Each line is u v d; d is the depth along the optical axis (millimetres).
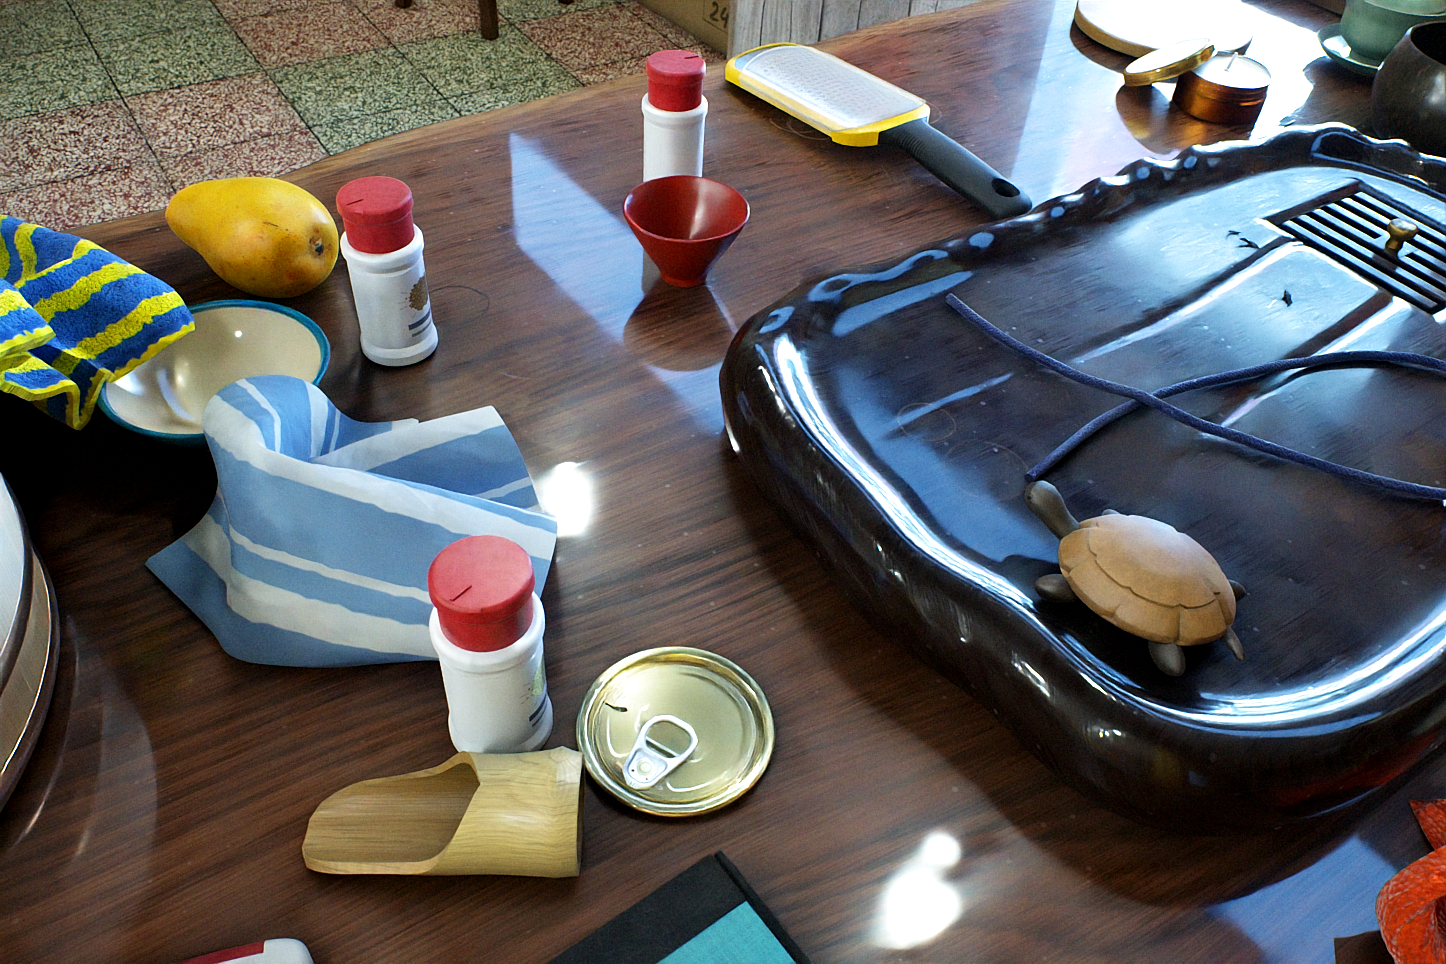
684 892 412
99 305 552
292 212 638
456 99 2498
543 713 458
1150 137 887
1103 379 591
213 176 2215
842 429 551
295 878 422
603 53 2706
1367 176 766
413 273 604
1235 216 718
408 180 781
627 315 683
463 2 2875
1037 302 638
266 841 431
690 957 396
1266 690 452
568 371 642
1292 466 550
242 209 634
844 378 580
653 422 615
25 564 452
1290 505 530
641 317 683
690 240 658
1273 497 534
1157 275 665
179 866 422
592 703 478
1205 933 425
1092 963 415
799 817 451
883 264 634
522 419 611
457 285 696
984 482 530
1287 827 439
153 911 410
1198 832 434
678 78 702
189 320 574
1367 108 946
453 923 413
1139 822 438
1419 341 631
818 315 606
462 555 411
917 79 939
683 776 459
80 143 2277
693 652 499
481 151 815
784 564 546
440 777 439
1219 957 419
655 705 483
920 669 506
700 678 494
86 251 557
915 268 637
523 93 2536
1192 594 451
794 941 402
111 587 514
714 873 418
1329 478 545
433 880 424
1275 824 432
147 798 441
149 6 2757
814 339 599
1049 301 639
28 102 2385
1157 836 453
